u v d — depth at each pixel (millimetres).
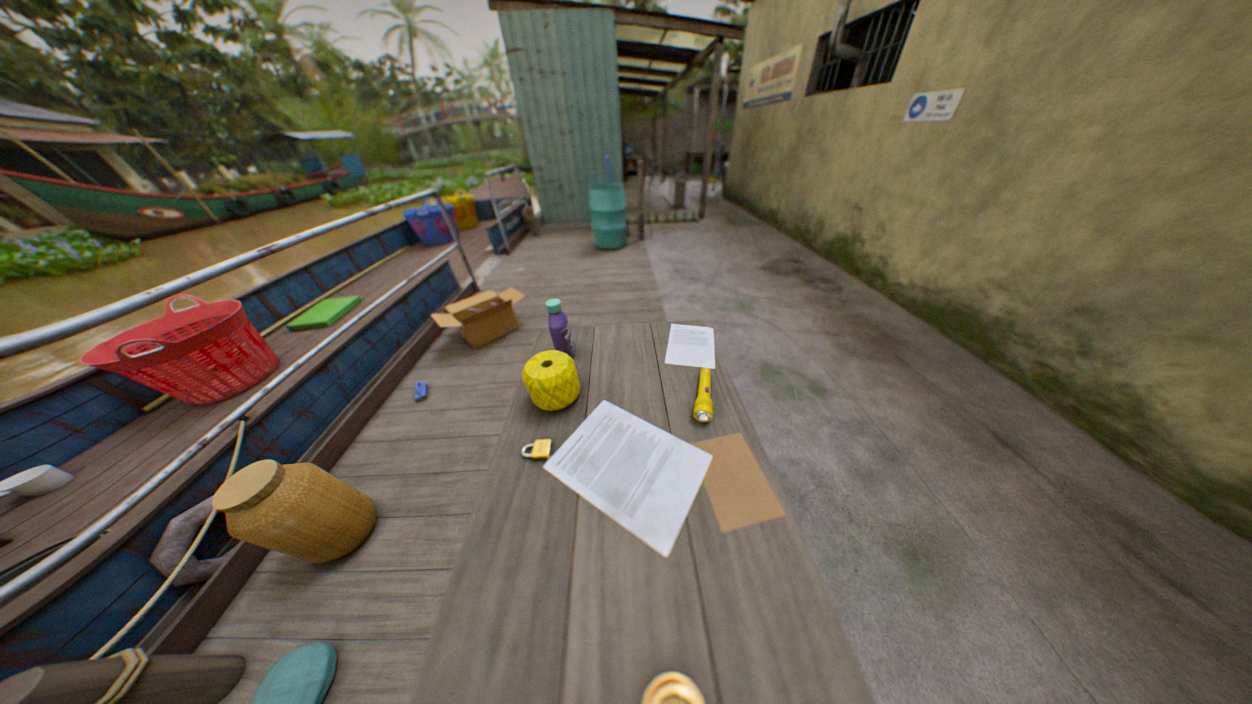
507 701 300
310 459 1169
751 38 4459
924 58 1932
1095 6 1115
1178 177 971
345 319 2367
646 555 422
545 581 397
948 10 1717
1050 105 1319
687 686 299
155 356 1278
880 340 1986
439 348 1999
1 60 8319
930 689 684
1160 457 1053
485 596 382
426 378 1748
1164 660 672
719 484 509
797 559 411
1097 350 1245
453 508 1121
